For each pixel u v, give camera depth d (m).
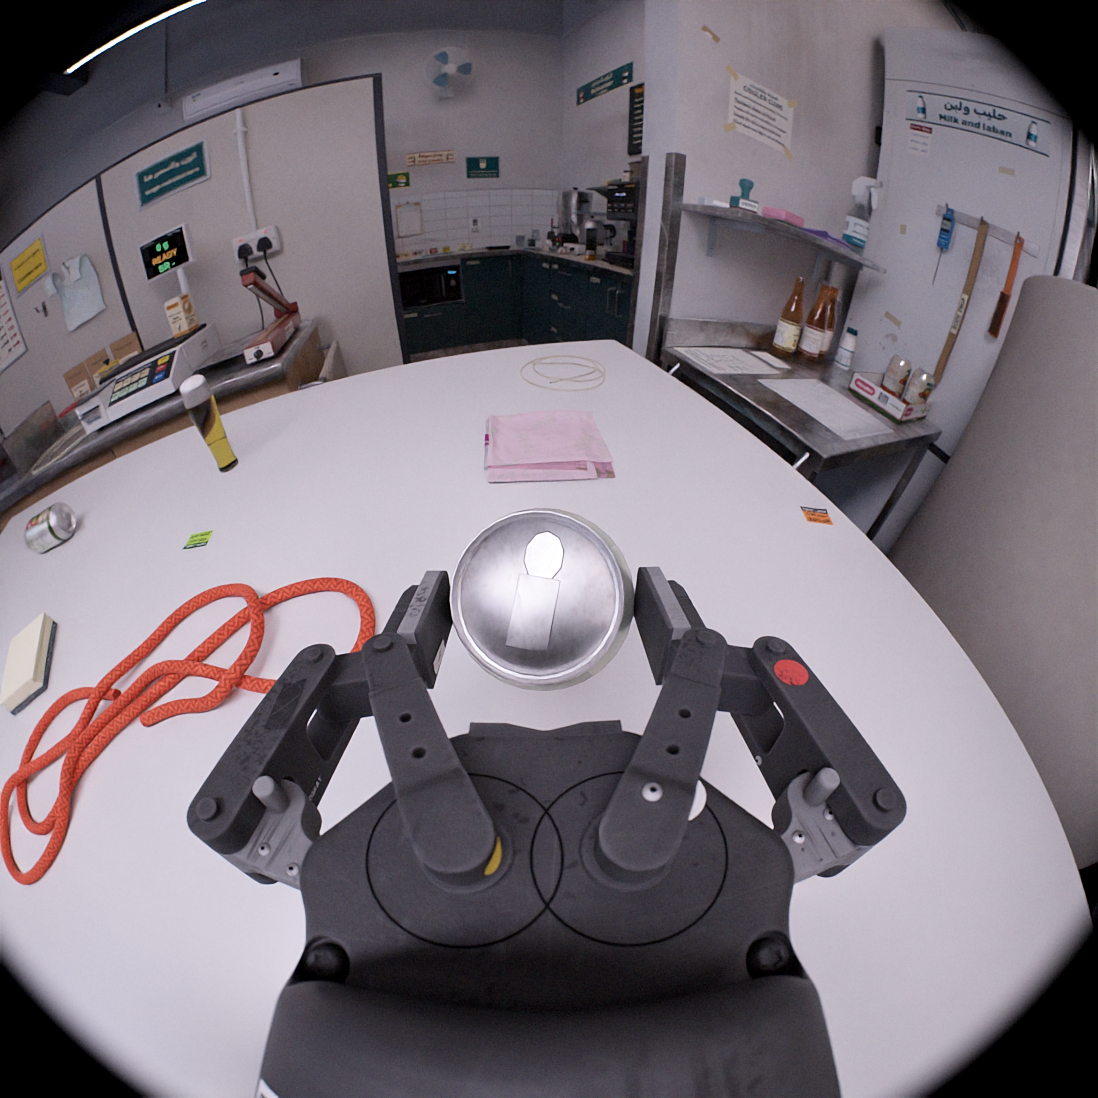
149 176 0.463
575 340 2.261
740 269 0.714
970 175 0.259
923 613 0.278
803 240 0.575
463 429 0.500
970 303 0.454
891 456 0.849
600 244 2.174
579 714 0.242
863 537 0.358
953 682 0.220
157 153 0.425
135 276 0.661
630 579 0.129
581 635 0.117
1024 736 0.175
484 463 0.437
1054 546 0.171
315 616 0.293
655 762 0.057
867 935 0.103
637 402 0.562
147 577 0.313
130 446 0.638
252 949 0.109
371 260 1.019
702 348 0.804
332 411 0.562
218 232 0.730
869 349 0.809
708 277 0.714
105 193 0.400
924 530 0.447
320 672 0.083
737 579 0.321
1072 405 0.131
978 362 0.497
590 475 0.420
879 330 0.752
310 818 0.058
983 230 0.308
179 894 0.118
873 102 0.352
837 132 0.446
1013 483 0.239
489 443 0.451
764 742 0.081
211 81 0.915
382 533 0.363
